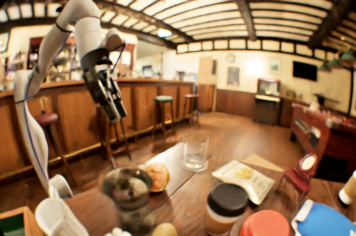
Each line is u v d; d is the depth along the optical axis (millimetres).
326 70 1251
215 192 165
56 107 1026
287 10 1454
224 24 3101
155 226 186
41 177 230
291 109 2855
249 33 2883
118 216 193
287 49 2820
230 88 4370
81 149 1245
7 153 428
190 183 318
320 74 2266
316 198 171
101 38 205
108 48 226
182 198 265
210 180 329
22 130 184
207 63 4140
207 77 4194
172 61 5640
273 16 1935
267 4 1584
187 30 3870
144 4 2178
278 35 2803
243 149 1948
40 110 851
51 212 97
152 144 2060
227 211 131
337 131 587
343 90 1721
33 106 764
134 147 1912
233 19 2648
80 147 1370
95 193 237
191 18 2917
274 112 3158
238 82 4142
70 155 1106
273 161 1527
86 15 192
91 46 188
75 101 1234
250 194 237
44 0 616
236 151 1891
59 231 69
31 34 1033
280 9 1548
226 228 144
